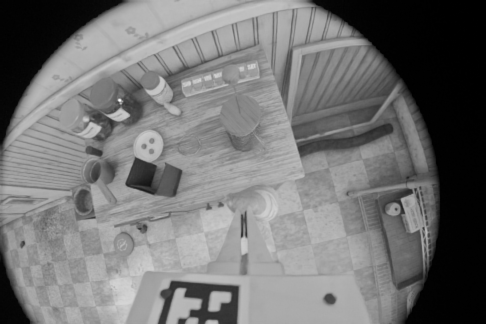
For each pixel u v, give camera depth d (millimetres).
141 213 591
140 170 513
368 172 1151
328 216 1201
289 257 1247
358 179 1164
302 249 1231
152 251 1460
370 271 1132
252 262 128
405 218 927
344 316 82
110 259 1544
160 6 365
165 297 98
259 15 423
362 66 707
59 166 1023
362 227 1152
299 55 586
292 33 511
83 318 1609
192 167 559
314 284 97
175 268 1416
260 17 441
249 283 102
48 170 1022
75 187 1304
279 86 789
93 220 1590
